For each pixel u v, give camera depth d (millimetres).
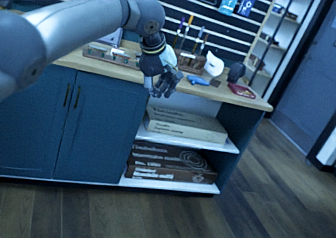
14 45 332
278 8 4190
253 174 2926
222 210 2290
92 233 1719
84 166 1822
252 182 2790
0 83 324
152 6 606
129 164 2016
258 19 2171
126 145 1825
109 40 1909
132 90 1648
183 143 1986
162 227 1936
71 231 1683
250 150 3370
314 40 4007
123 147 1826
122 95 1648
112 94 1630
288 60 4280
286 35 4396
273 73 4446
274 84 4455
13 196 1751
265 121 4390
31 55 349
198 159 2377
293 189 2937
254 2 2098
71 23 438
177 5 1971
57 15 426
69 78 1525
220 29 2134
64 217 1748
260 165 3138
